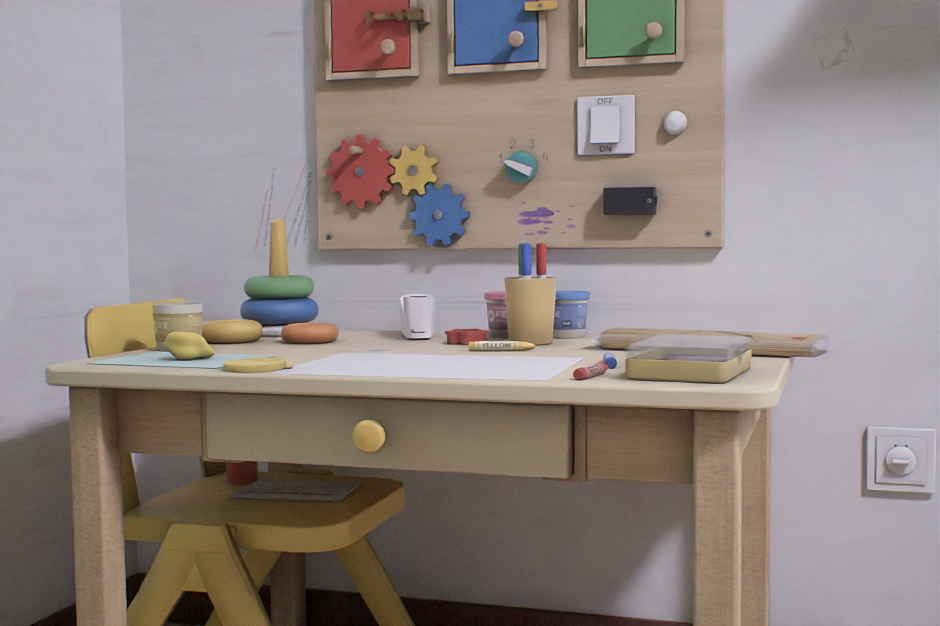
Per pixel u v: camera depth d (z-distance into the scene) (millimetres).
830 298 1573
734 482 1099
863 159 1548
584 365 1280
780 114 1576
